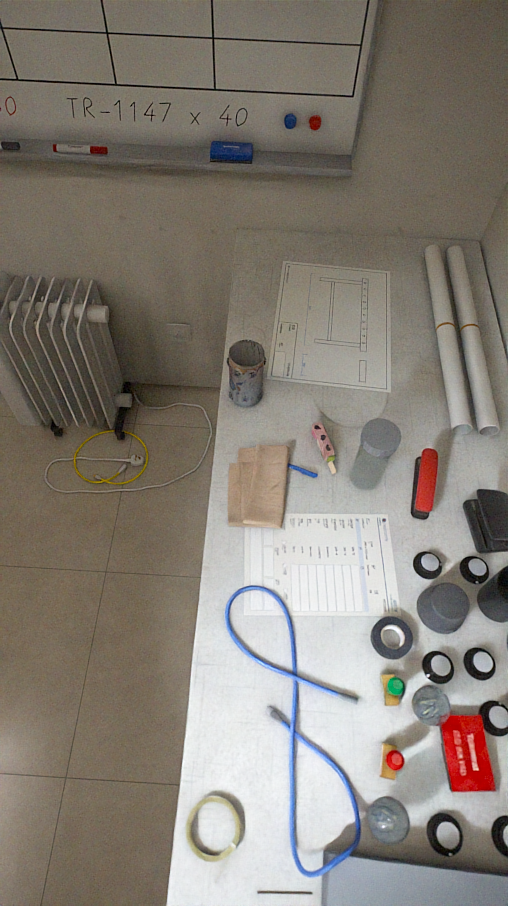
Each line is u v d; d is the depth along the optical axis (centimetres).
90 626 180.7
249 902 84.0
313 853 87.2
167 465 211.9
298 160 141.3
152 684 172.0
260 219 162.6
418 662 102.2
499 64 125.4
